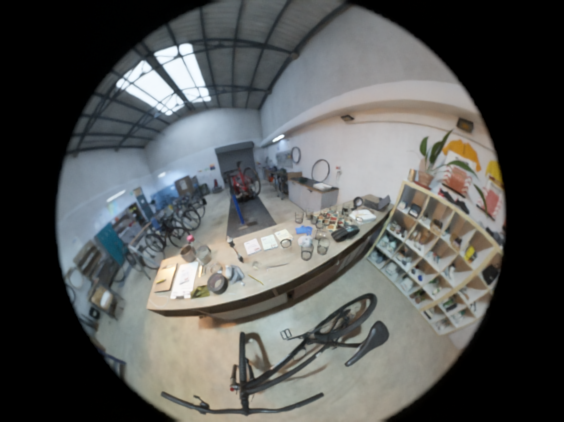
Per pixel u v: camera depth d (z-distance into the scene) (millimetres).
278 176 4367
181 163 4647
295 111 2370
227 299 418
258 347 632
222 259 652
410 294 555
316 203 2337
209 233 2528
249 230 2505
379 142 962
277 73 1690
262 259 644
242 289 473
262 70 1523
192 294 381
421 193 612
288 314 983
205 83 1514
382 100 427
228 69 1162
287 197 4072
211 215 3460
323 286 1240
